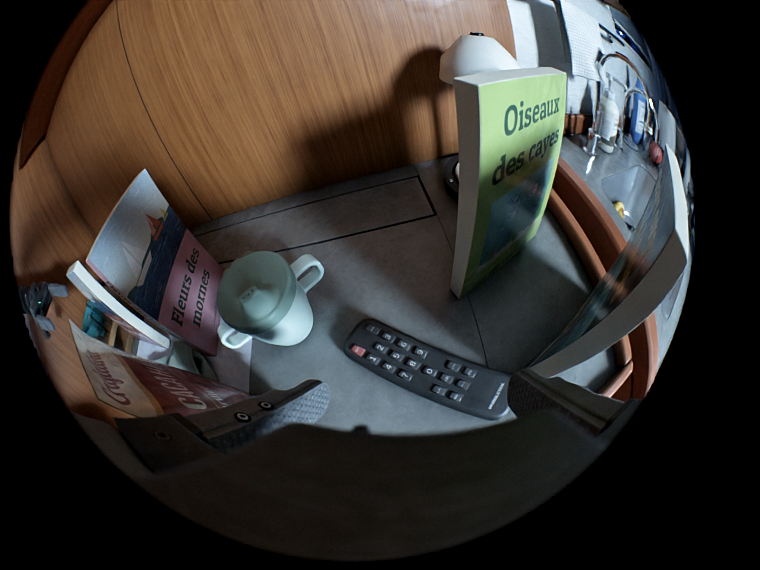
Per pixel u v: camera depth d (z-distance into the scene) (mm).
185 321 203
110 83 187
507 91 90
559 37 190
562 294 172
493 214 148
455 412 139
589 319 72
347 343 203
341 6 215
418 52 266
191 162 351
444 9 212
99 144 260
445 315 212
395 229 307
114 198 365
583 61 152
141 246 170
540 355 125
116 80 191
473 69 179
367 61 276
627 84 168
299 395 88
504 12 194
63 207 271
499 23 212
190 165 355
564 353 76
